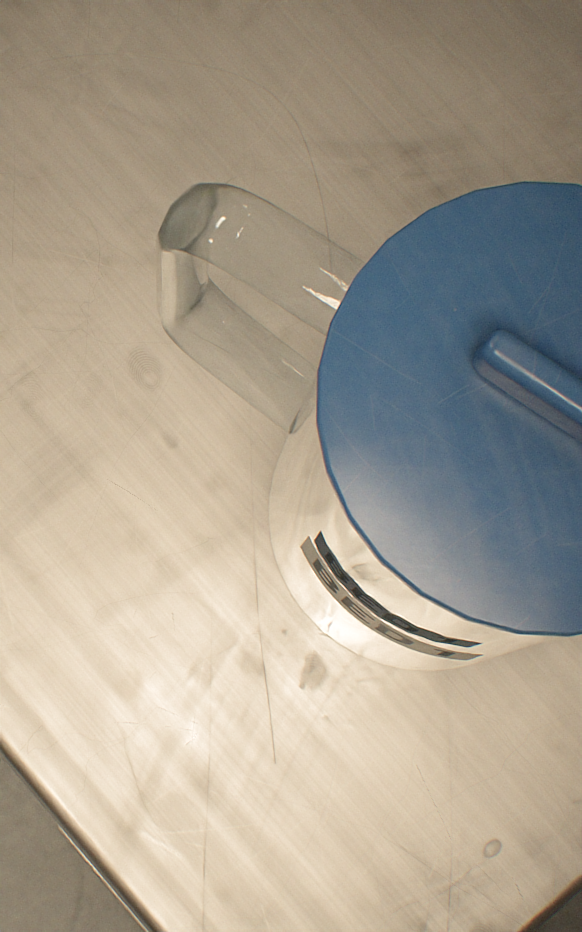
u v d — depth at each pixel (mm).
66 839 1503
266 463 679
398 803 665
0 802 1506
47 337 684
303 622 672
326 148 693
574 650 672
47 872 1499
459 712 669
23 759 666
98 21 698
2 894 1497
